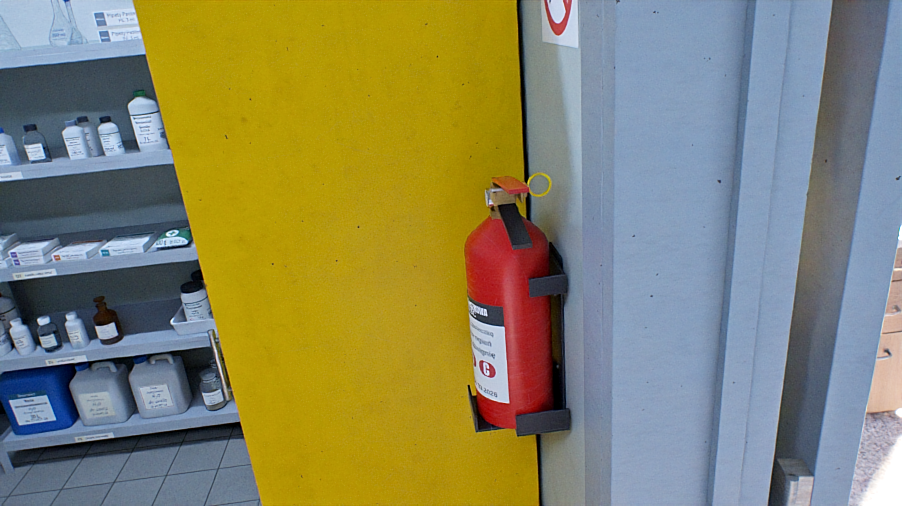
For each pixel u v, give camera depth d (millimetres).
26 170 2075
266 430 1035
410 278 958
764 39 472
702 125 504
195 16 799
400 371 1017
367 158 885
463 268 960
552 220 810
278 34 816
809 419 653
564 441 899
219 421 2491
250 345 976
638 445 618
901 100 503
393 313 977
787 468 661
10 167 2067
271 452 1052
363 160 886
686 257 547
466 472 1103
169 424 2476
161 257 2224
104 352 2338
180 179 873
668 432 615
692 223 535
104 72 2408
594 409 663
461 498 1123
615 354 577
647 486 638
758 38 471
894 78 498
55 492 2357
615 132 501
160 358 2496
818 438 633
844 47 550
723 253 548
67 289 2711
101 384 2445
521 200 731
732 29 479
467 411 1056
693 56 484
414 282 961
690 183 522
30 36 2340
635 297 557
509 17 833
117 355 2347
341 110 858
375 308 972
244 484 2302
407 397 1036
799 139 516
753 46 473
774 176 526
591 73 541
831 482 648
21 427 2482
